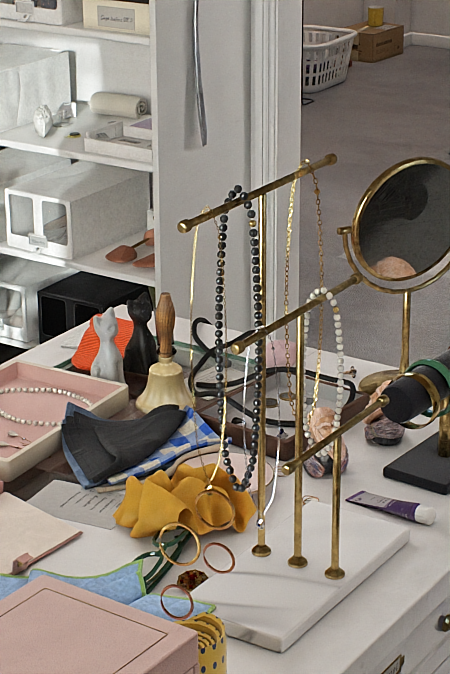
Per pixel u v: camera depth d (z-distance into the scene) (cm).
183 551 186.9
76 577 181.1
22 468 204.8
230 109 427.1
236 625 169.0
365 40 849.2
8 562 183.0
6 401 224.5
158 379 221.3
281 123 434.2
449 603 190.5
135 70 452.2
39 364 230.3
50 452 209.7
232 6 418.4
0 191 441.5
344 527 187.9
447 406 197.7
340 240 583.4
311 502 193.7
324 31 818.8
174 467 202.9
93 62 459.2
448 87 800.1
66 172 452.7
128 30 400.4
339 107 764.0
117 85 457.2
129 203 447.3
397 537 185.8
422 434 215.4
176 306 423.8
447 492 199.1
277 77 428.1
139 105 447.5
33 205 432.9
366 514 194.9
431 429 216.8
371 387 227.3
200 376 233.5
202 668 154.8
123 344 243.0
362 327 505.1
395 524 188.5
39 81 446.8
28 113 445.2
